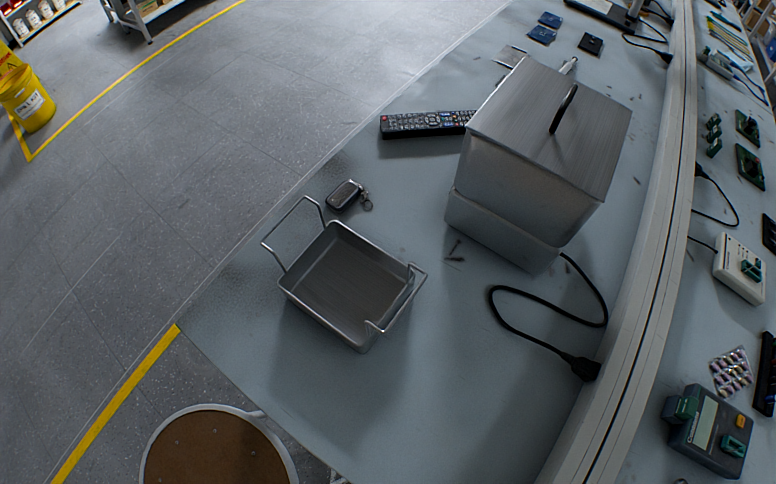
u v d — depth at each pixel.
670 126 0.616
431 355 0.444
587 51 0.819
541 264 0.458
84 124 1.990
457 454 0.382
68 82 2.309
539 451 0.380
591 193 0.324
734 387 0.397
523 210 0.403
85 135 1.930
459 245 0.524
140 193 1.671
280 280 0.442
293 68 2.179
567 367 0.433
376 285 0.487
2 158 1.874
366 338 0.406
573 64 0.755
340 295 0.479
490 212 0.450
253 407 1.189
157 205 1.632
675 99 0.668
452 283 0.494
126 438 1.078
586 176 0.334
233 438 0.583
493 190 0.410
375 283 0.489
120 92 2.149
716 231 0.544
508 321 0.467
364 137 0.630
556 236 0.398
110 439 1.066
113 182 1.713
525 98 0.391
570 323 0.464
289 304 0.475
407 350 0.447
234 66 2.218
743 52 0.993
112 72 2.308
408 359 0.442
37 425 1.035
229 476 0.545
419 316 0.470
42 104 1.946
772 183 0.621
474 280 0.497
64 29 2.987
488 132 0.360
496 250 0.501
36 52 2.772
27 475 0.908
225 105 2.004
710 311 0.465
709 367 0.418
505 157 0.360
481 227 0.482
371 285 0.487
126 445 1.064
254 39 2.398
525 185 0.371
